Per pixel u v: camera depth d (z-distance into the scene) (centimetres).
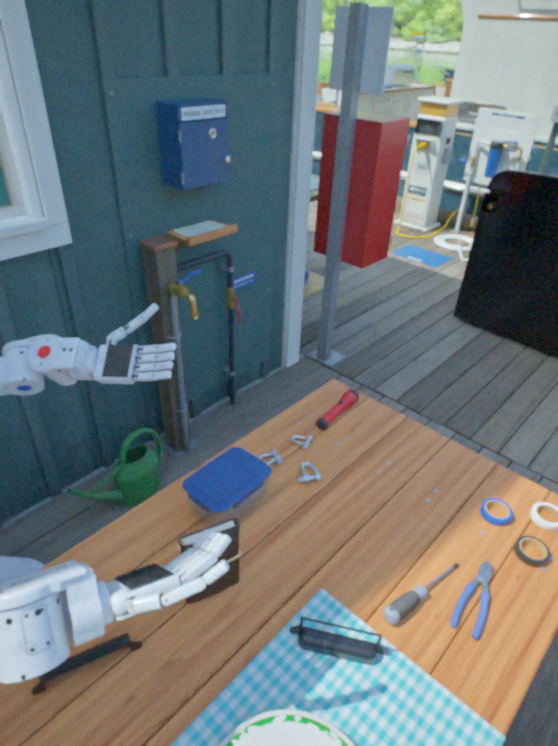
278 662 87.9
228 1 179.4
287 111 223.5
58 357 102.6
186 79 179.7
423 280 418.0
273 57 203.6
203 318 234.8
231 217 222.1
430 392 286.9
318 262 438.1
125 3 156.5
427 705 83.3
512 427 264.3
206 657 88.2
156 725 79.4
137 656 87.9
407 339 335.0
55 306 180.4
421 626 94.4
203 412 264.1
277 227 249.7
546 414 274.5
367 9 213.1
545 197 291.2
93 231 179.4
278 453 130.8
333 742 76.6
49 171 157.0
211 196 209.2
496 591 100.9
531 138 441.1
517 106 480.2
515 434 259.7
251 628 92.7
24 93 143.5
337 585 100.6
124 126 170.1
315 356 311.6
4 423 184.4
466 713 82.5
